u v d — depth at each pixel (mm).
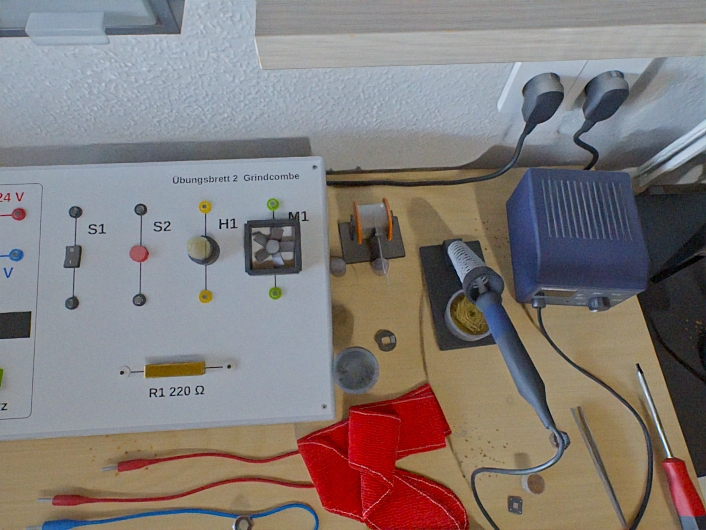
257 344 468
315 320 474
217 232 484
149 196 487
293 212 490
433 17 238
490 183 615
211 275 477
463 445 481
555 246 483
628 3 245
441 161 624
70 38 413
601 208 503
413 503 451
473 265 471
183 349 465
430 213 594
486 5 242
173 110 504
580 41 244
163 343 465
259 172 495
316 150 585
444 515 447
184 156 581
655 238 653
